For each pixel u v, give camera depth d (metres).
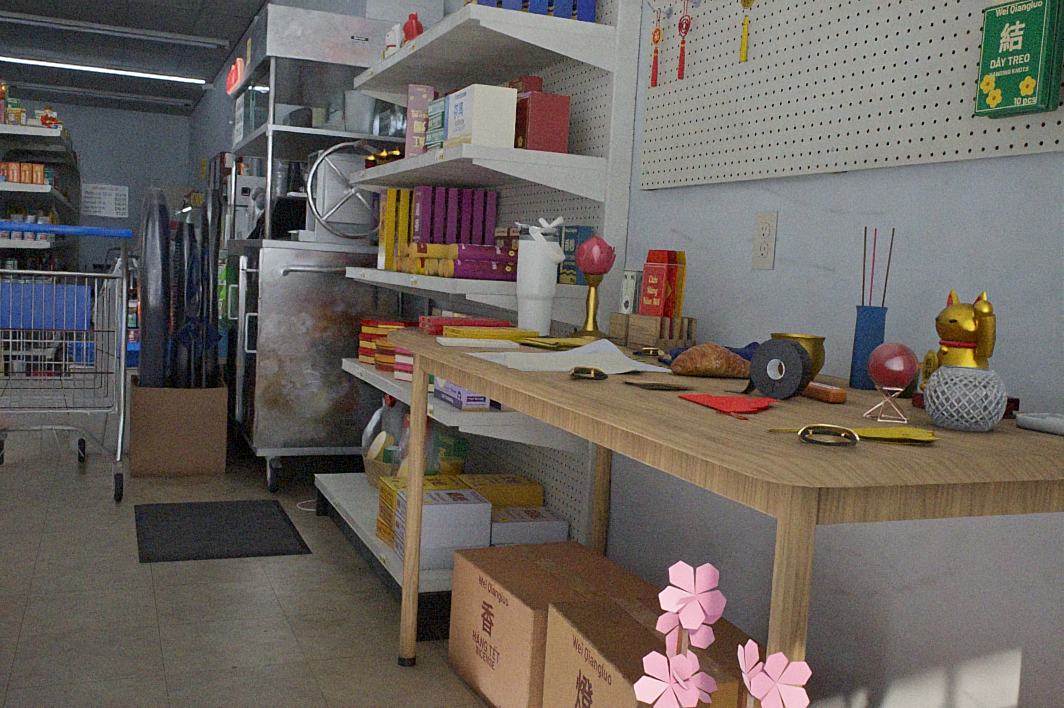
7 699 2.046
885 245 1.720
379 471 3.373
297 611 2.639
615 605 1.914
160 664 2.258
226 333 4.519
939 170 1.612
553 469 2.820
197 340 4.145
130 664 2.249
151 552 3.029
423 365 2.234
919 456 1.009
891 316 1.704
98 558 2.982
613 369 1.673
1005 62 1.398
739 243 2.118
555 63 2.860
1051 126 1.396
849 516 1.050
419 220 3.127
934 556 1.606
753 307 2.068
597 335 2.370
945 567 1.585
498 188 3.260
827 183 1.862
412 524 2.293
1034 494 1.146
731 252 2.145
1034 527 1.435
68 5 9.318
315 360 3.879
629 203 2.569
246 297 4.204
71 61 12.127
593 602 1.924
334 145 4.164
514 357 1.789
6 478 3.890
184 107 15.835
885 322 1.612
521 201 3.076
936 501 1.092
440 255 2.830
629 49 2.519
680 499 2.316
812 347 1.648
